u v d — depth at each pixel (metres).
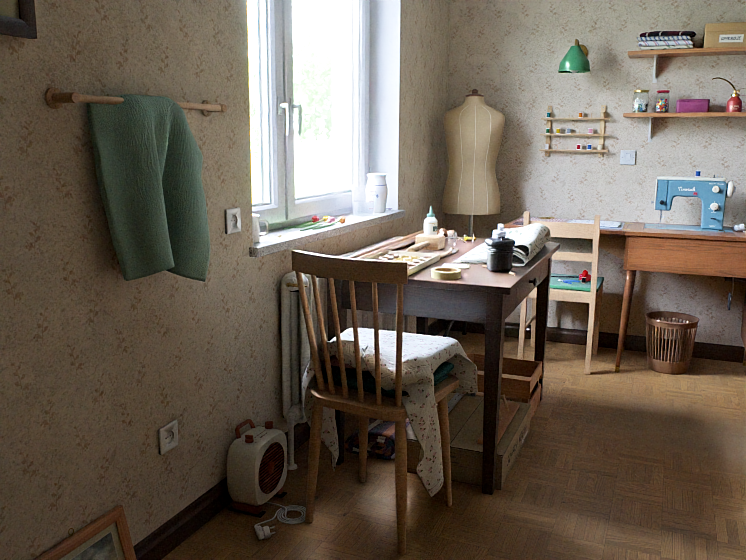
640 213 4.078
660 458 2.787
